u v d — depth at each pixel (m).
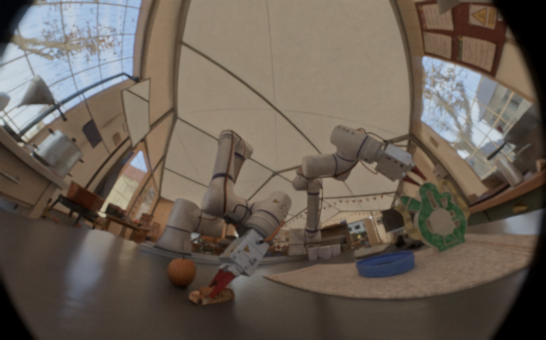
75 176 0.398
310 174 0.453
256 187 4.901
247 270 0.179
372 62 0.765
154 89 1.207
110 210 0.870
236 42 1.007
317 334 0.059
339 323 0.068
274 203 0.350
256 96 1.783
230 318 0.095
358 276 0.202
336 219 8.856
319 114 1.651
